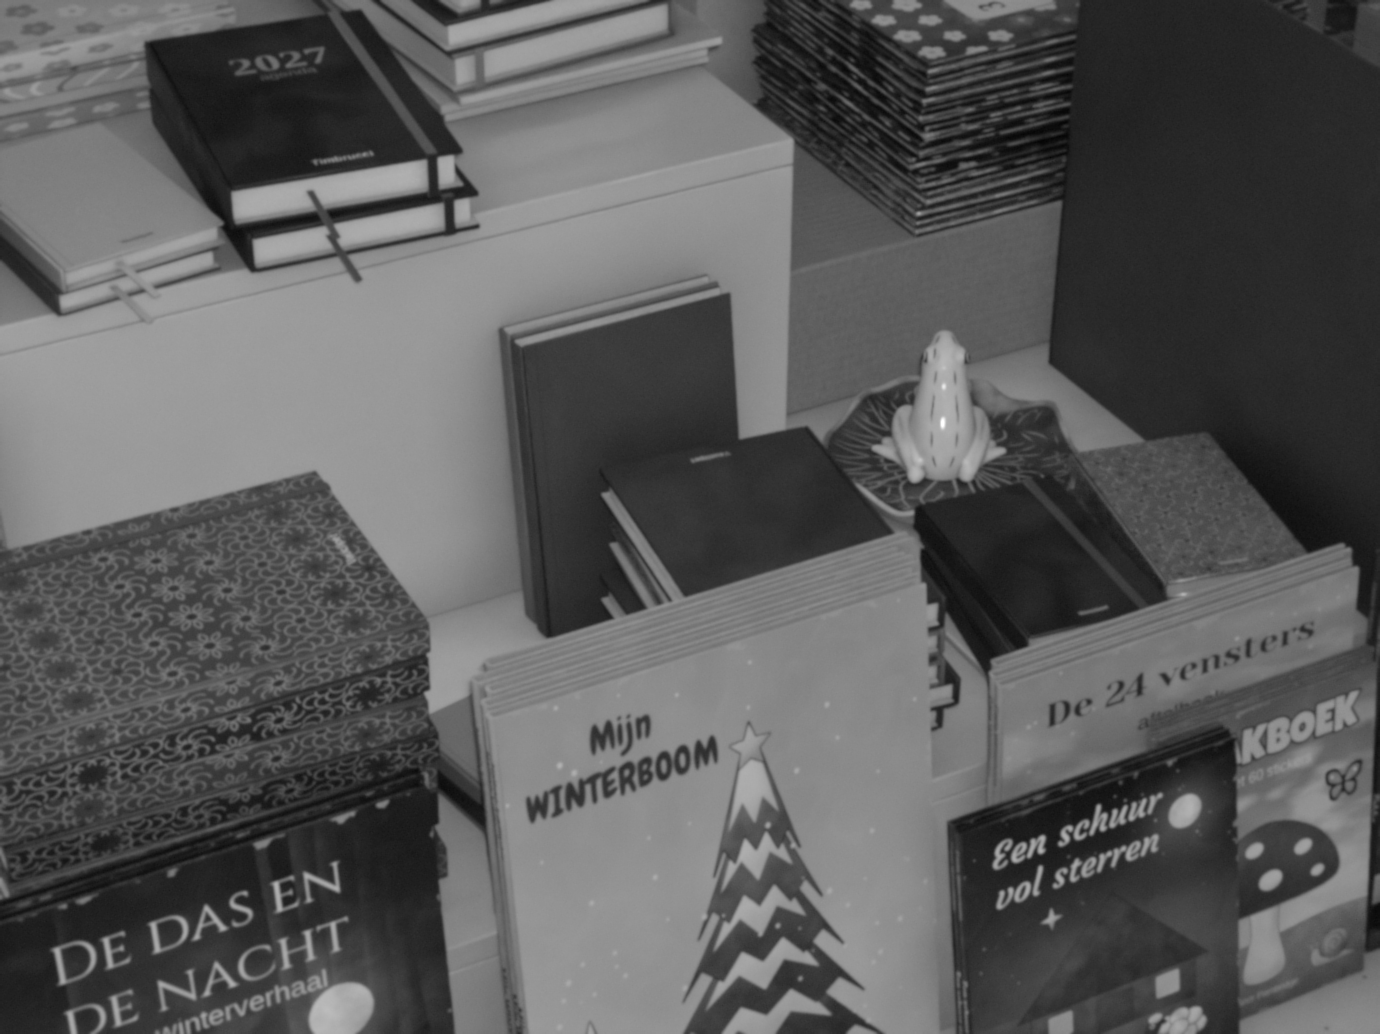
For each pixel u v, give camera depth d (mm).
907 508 1733
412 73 1644
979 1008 1510
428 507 1609
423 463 1592
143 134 1603
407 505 1601
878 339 1839
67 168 1509
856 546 1443
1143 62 1708
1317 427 1649
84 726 1285
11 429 1456
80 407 1469
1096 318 1826
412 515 1607
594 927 1395
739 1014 1461
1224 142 1658
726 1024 1459
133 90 1623
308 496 1436
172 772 1321
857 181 1863
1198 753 1525
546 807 1355
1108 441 1812
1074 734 1530
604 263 1584
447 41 1593
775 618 1389
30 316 1433
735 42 1935
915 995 1515
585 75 1641
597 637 1377
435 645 1627
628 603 1597
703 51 1677
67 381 1457
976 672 1609
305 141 1491
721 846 1414
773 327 1665
